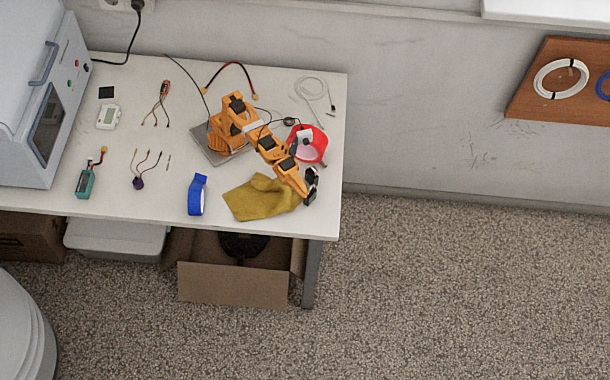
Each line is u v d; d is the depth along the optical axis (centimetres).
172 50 188.5
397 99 199.1
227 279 211.6
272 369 213.0
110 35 185.2
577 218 249.4
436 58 181.3
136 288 227.0
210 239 238.2
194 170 166.9
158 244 220.0
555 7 158.2
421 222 245.9
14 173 154.6
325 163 169.6
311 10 169.4
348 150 227.0
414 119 207.4
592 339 222.6
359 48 180.5
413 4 164.3
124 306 223.1
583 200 242.6
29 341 173.0
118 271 230.3
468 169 230.8
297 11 170.2
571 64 168.0
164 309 223.1
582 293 232.0
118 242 219.9
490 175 233.0
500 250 240.5
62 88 162.6
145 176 165.3
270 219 159.7
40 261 229.5
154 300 224.7
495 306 228.1
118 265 231.6
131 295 225.5
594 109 189.3
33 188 162.1
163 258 225.2
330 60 186.1
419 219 246.6
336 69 189.3
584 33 167.8
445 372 214.5
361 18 170.3
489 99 195.1
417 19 168.8
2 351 159.0
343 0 165.3
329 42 179.5
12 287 172.2
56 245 223.1
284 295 213.4
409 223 245.5
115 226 223.2
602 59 170.8
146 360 213.1
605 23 156.6
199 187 155.2
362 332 221.1
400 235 242.5
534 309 228.0
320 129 175.7
